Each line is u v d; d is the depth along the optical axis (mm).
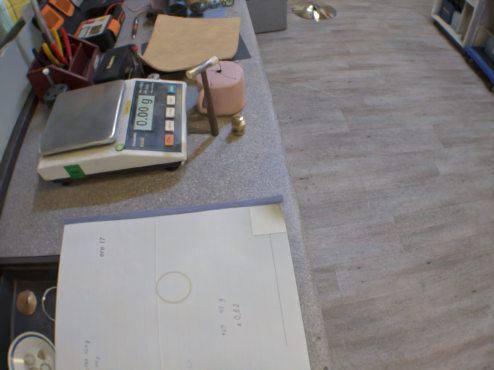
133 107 548
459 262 1425
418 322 1286
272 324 405
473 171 1718
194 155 570
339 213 1616
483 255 1431
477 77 2216
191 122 614
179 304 423
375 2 2889
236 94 583
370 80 2166
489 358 1134
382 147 1834
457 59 2345
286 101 2062
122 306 421
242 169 550
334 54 2343
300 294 432
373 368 1193
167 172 553
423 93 2092
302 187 1708
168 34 788
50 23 697
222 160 561
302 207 1644
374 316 1324
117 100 533
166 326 406
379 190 1678
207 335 399
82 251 469
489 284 1342
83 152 496
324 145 1855
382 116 1971
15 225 503
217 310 418
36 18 603
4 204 530
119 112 522
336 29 2556
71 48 689
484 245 1460
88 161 491
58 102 546
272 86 2148
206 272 448
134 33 805
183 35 785
